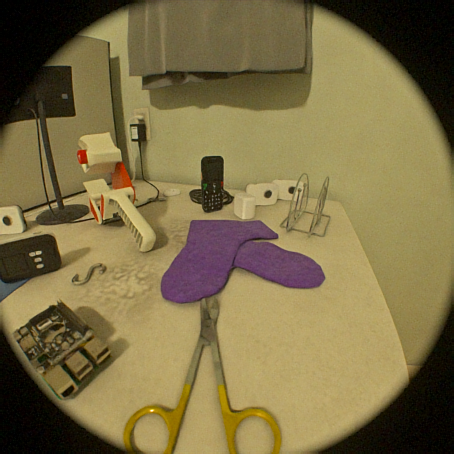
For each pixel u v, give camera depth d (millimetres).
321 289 262
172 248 350
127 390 148
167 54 512
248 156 677
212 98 644
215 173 475
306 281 264
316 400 143
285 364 172
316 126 576
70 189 618
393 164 540
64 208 476
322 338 196
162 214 492
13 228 378
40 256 258
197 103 666
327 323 212
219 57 481
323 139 583
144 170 839
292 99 570
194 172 766
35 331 162
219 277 268
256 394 150
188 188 721
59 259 279
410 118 479
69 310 185
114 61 698
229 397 148
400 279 650
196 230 377
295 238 390
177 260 300
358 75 488
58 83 399
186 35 490
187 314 223
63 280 264
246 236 359
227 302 241
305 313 226
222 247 322
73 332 169
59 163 568
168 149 766
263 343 192
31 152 485
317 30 475
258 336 199
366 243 650
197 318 219
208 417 134
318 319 218
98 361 152
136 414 128
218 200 506
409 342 719
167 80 585
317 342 192
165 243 365
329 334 199
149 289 258
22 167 471
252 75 579
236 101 624
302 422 129
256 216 490
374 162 557
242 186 723
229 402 144
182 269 282
